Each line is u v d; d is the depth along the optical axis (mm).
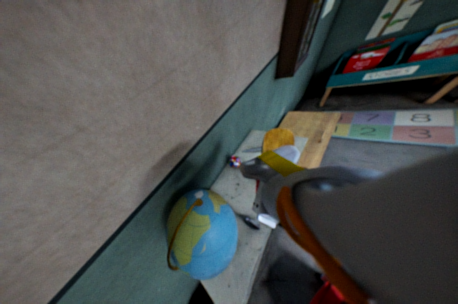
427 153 1309
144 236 479
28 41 207
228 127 699
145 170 394
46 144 241
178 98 404
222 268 335
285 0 719
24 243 267
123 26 268
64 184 273
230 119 689
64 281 338
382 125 1569
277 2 668
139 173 383
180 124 441
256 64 711
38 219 267
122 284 475
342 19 1695
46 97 226
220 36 460
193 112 470
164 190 481
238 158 746
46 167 249
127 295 512
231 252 345
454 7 1448
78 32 232
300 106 2204
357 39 1731
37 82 218
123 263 448
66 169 267
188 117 459
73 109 249
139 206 420
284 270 1066
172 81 373
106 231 367
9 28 198
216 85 520
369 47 1690
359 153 1447
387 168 1303
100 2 242
